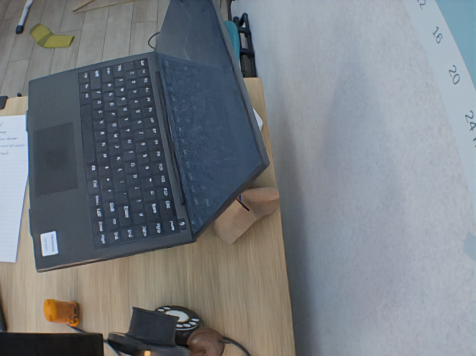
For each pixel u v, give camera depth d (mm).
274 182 684
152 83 574
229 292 615
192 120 452
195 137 448
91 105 557
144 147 535
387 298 362
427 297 285
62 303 525
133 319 340
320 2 493
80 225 493
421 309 294
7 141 686
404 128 315
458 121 235
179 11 467
